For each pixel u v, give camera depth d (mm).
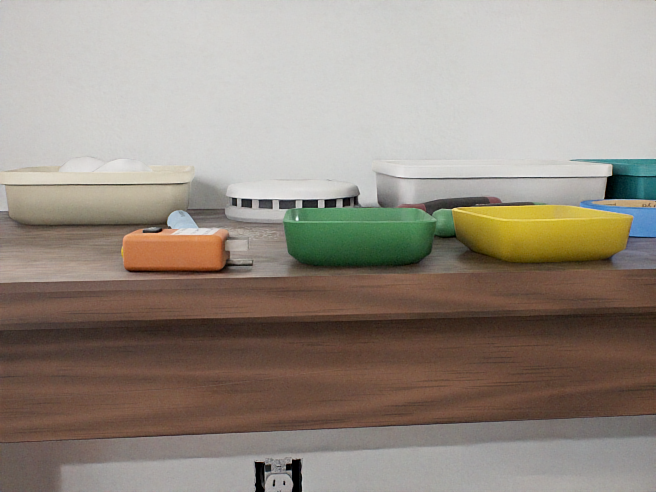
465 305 521
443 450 1066
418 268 541
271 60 978
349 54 988
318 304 510
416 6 990
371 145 1005
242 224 802
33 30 941
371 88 996
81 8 945
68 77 952
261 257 589
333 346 580
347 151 1002
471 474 1075
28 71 946
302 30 978
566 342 601
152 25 956
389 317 520
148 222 807
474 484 1077
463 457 1070
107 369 563
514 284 523
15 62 943
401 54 995
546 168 809
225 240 540
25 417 560
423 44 997
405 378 590
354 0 980
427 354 589
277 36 975
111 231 745
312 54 982
